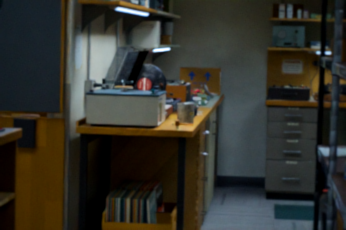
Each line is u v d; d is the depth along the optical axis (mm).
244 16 8663
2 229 4307
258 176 8758
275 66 8639
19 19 5171
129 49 7146
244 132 8742
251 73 8695
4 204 4297
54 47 5162
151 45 7179
